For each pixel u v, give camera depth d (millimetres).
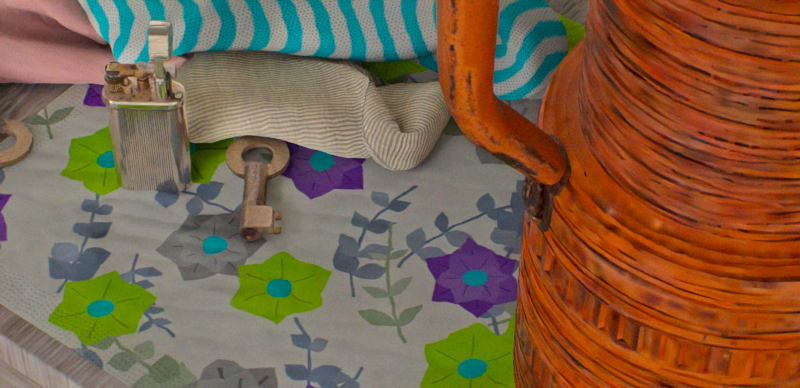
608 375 748
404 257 885
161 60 859
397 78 959
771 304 698
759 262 694
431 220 899
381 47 948
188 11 936
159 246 891
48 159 926
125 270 882
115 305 869
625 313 722
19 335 860
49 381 857
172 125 883
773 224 689
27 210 906
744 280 693
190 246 890
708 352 717
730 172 676
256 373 844
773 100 651
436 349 851
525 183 738
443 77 683
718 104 658
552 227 736
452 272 879
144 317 865
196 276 879
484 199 907
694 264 697
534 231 761
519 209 903
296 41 943
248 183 902
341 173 919
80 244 892
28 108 950
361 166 921
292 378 842
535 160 711
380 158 906
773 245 695
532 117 941
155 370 846
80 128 939
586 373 756
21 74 953
